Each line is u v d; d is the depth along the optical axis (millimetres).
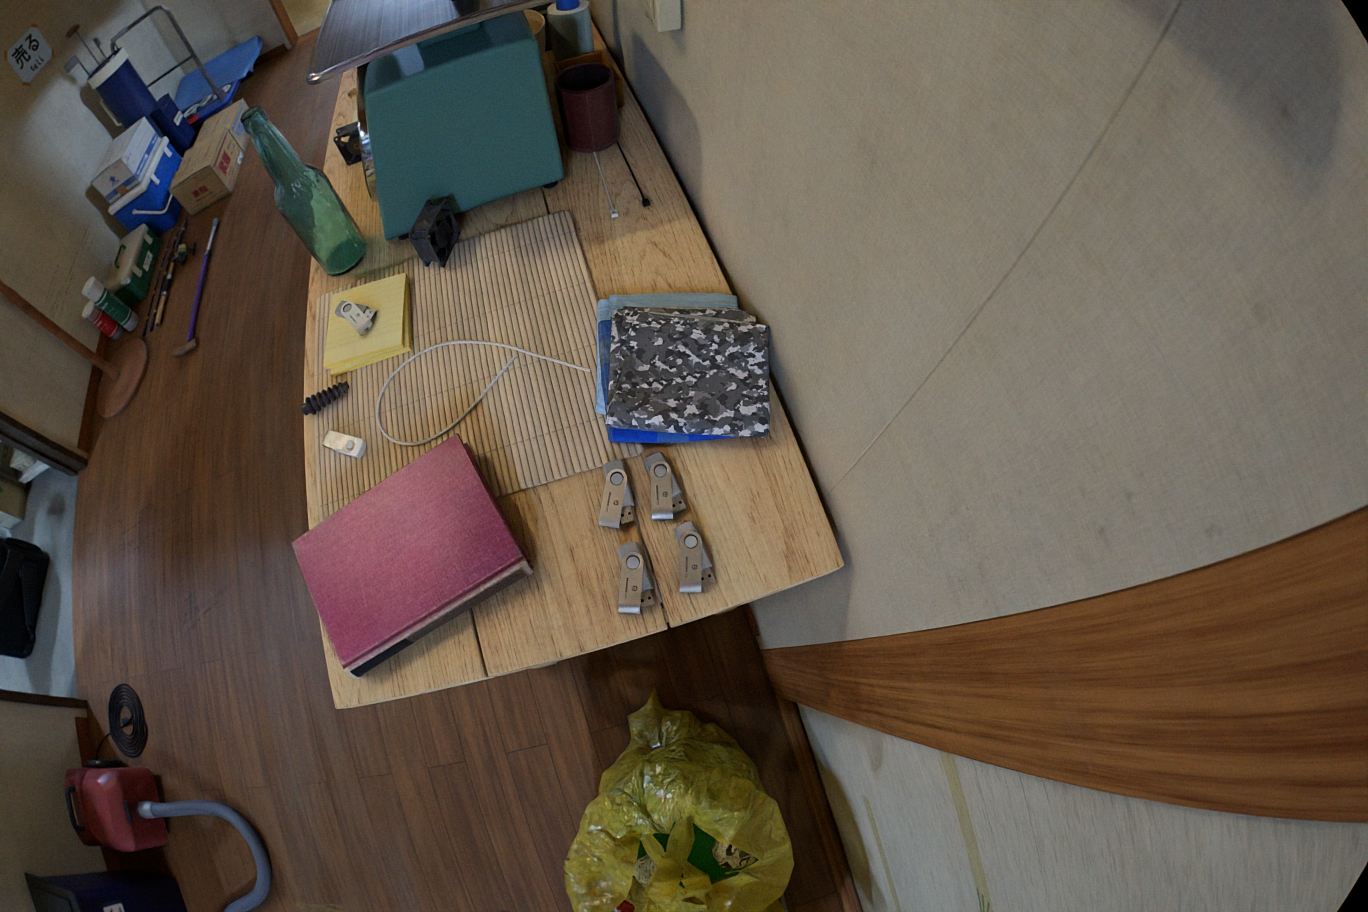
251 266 1625
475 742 1093
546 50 774
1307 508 82
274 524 1278
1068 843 252
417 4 404
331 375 552
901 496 360
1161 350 132
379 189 534
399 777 1057
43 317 1037
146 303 1619
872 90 238
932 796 481
